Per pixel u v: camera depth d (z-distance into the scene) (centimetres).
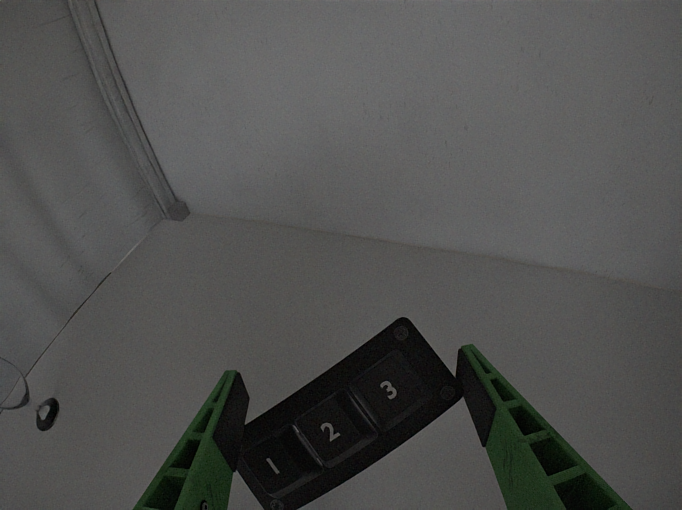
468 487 29.8
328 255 60.6
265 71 46.2
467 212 50.5
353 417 8.2
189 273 62.8
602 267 45.7
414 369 9.5
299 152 55.2
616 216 39.2
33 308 49.4
